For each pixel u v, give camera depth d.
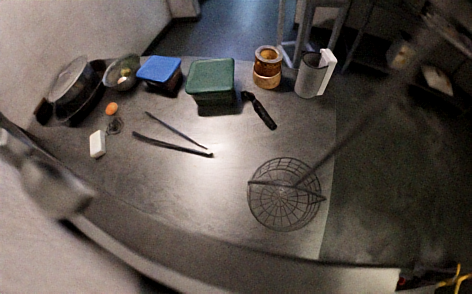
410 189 1.083
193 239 0.179
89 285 0.111
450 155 1.108
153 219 0.191
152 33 1.887
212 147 0.565
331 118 0.567
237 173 0.526
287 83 0.638
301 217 0.456
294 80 0.641
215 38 1.945
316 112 0.581
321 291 0.143
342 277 0.146
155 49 2.004
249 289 0.153
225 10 2.235
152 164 0.561
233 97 0.632
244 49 1.813
